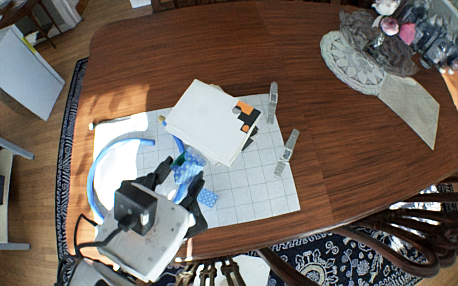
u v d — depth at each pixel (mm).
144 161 592
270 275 1133
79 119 650
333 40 793
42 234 1174
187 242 517
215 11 849
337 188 566
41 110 1427
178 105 534
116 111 659
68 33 1986
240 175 579
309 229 527
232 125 487
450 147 612
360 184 569
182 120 518
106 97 681
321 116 652
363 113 659
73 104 1577
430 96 706
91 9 2152
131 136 621
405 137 627
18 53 1024
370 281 1073
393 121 651
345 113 658
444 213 455
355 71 729
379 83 714
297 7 877
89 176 555
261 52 750
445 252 314
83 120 648
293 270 447
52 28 1901
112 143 613
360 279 1086
